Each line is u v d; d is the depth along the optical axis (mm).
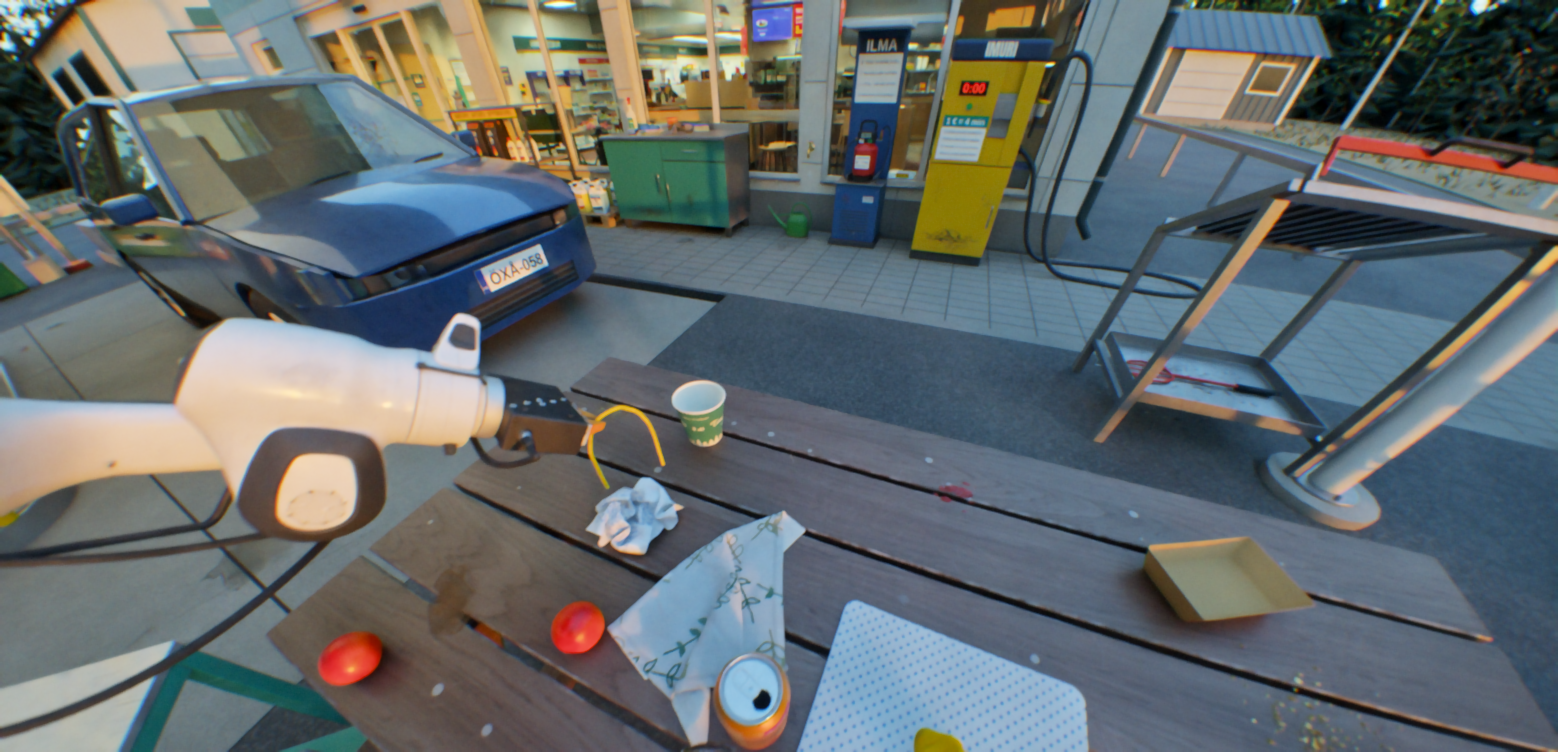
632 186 3870
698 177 3556
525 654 1087
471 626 500
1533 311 835
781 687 312
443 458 1679
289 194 1741
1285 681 383
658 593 482
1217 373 1649
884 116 3075
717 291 2908
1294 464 1396
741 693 313
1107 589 473
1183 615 432
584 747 372
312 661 427
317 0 4336
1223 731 356
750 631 452
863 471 636
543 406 411
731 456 664
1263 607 438
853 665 419
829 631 451
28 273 4662
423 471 1623
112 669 445
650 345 2346
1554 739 299
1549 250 774
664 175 3675
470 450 1712
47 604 1143
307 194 1740
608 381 837
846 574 502
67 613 1125
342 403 279
